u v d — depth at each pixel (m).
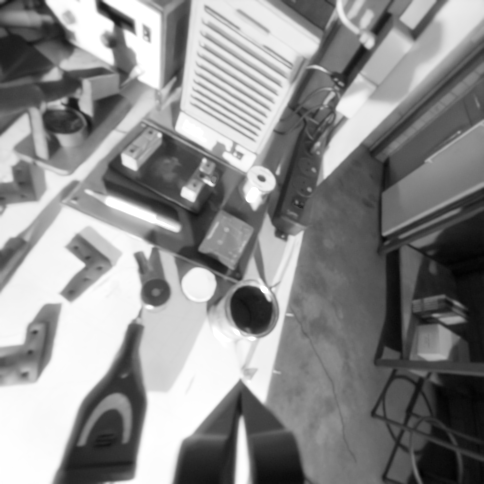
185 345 0.289
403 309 1.381
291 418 1.094
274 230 0.408
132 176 0.335
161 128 0.409
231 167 0.420
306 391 1.168
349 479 1.079
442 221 1.357
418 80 0.415
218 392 0.282
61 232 0.290
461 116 1.601
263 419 0.116
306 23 0.262
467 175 1.336
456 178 1.393
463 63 1.605
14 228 0.274
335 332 1.360
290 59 0.282
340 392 1.228
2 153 0.302
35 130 0.277
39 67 0.360
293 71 0.291
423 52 0.384
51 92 0.266
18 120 0.326
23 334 0.240
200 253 0.335
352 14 1.588
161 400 0.259
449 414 1.416
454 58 1.614
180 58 0.445
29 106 0.247
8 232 0.270
